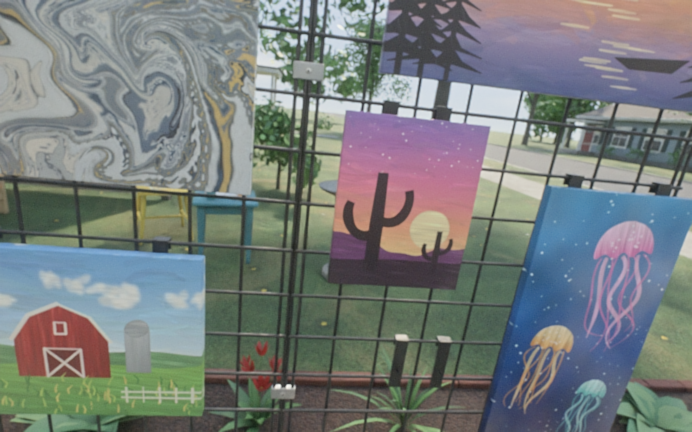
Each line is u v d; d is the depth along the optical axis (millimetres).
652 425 1550
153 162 468
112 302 519
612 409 675
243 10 429
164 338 543
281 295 567
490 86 485
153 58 434
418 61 464
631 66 494
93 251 502
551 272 577
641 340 635
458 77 475
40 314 513
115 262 503
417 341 618
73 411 563
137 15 420
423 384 1683
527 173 549
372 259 538
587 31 475
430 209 525
